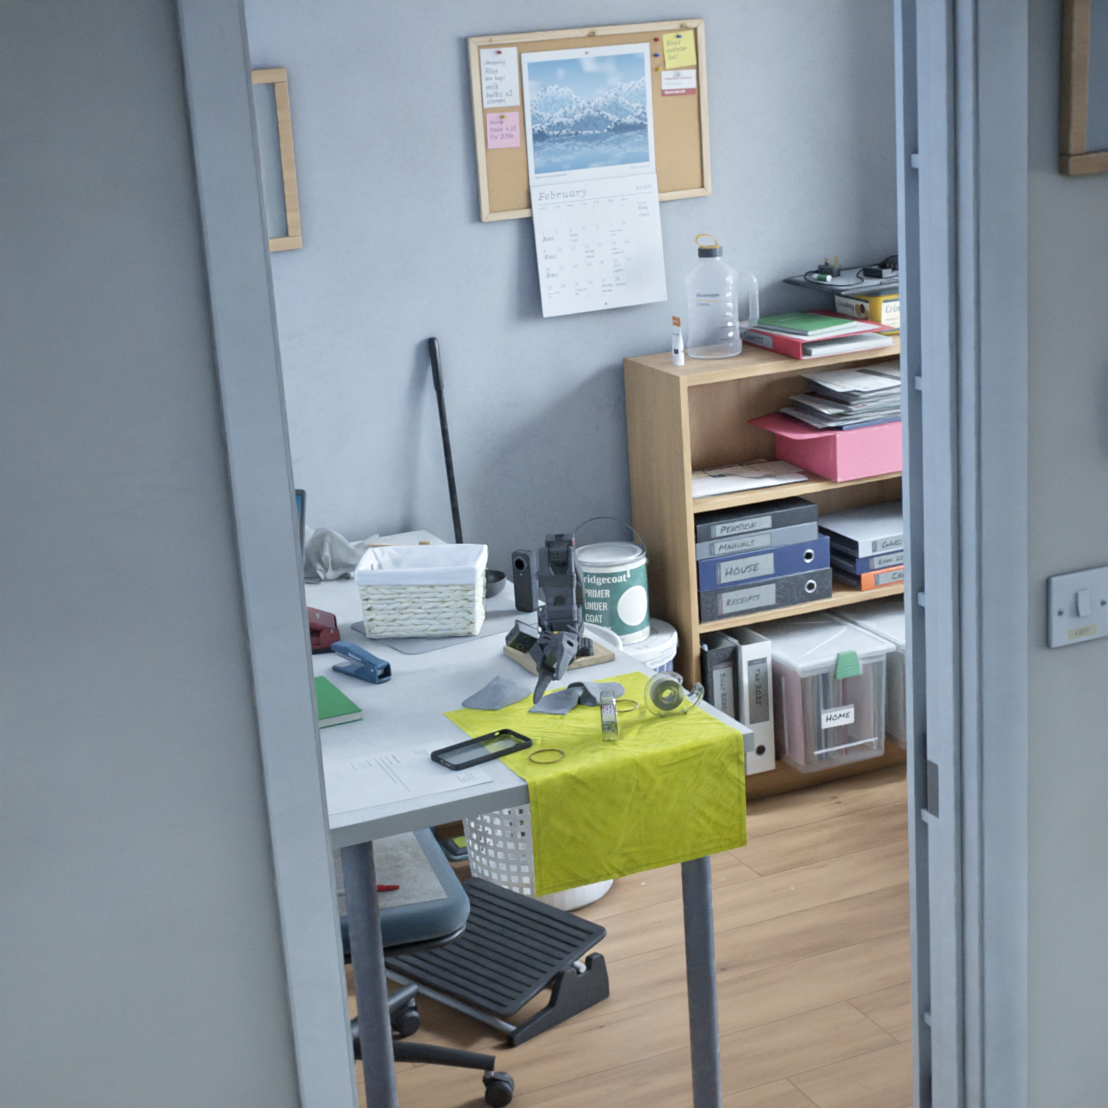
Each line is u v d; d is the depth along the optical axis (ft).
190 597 6.461
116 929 6.622
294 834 6.745
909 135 8.986
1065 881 8.234
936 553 7.836
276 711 6.616
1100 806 8.216
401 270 15.043
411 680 12.308
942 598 7.852
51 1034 6.616
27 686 6.315
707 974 11.600
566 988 13.110
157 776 6.556
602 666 12.336
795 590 15.985
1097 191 7.508
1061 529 7.807
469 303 15.321
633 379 15.773
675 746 11.024
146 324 6.202
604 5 15.202
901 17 8.835
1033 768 8.028
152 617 6.426
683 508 15.385
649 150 15.578
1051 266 7.503
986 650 7.764
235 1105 6.947
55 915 6.526
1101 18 7.281
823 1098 12.098
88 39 5.939
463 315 15.324
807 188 16.258
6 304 6.021
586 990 13.246
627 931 14.285
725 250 16.090
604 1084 12.395
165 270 6.187
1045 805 8.097
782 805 16.173
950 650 7.865
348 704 11.809
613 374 15.946
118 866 6.574
